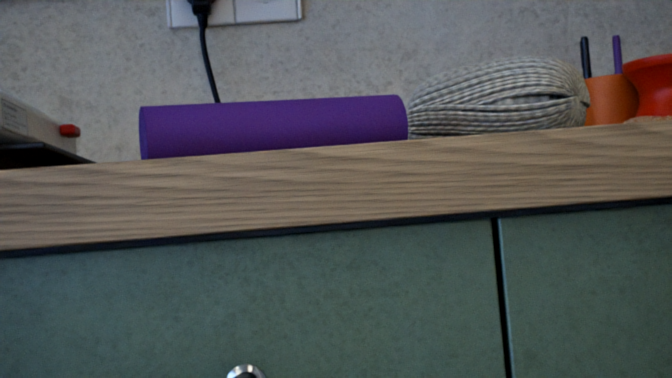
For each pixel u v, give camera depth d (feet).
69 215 1.575
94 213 1.578
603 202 1.695
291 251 1.634
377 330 1.636
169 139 1.932
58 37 3.583
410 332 1.640
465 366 1.643
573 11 3.710
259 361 1.621
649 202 1.746
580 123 2.180
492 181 1.622
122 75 3.590
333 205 1.603
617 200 1.635
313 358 1.627
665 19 3.731
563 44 3.701
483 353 1.646
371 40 3.656
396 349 1.637
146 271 1.617
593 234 1.668
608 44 3.712
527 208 1.668
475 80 2.220
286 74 3.629
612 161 1.636
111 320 1.610
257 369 1.612
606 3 3.720
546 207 1.735
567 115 2.133
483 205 1.619
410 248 1.647
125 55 3.595
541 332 1.654
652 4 3.731
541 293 1.657
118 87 3.587
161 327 1.614
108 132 3.576
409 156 1.615
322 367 1.627
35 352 1.600
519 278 1.656
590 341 1.658
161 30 3.608
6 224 1.568
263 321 1.625
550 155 1.630
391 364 1.635
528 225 1.662
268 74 3.625
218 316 1.621
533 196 1.625
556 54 3.698
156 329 1.613
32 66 3.571
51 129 2.778
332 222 1.602
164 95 3.596
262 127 1.990
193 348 1.616
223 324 1.621
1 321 1.599
